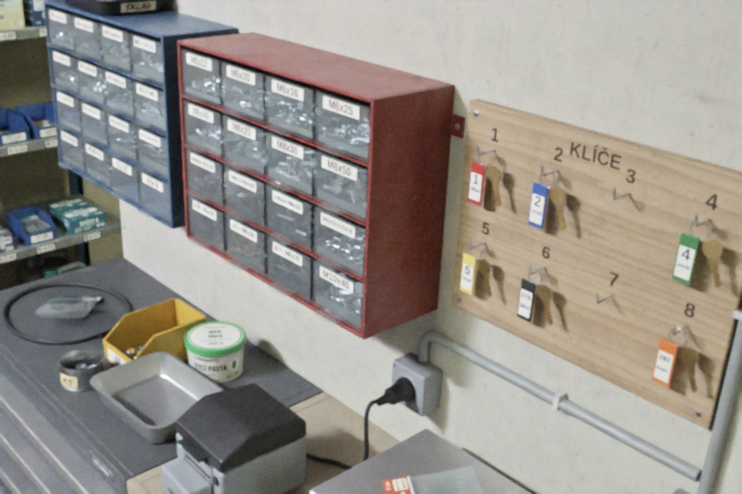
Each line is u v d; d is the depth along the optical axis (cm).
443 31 116.8
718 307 95.0
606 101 101.1
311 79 116.7
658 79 95.5
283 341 165.2
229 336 161.0
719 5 88.4
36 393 155.6
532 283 111.1
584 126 104.1
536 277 113.1
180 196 154.0
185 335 160.6
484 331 125.1
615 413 111.3
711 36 89.9
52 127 286.1
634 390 106.0
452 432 135.7
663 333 101.0
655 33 94.4
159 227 191.0
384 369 144.4
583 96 103.2
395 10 122.3
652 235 98.9
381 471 120.8
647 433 108.3
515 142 110.2
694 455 104.0
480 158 115.1
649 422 107.7
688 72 92.7
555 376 117.2
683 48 92.5
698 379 99.0
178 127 149.1
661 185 96.5
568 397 116.5
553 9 103.2
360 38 129.0
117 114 160.0
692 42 91.6
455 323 129.1
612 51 98.8
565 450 119.2
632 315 103.5
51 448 148.0
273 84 122.5
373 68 124.7
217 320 181.3
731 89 89.7
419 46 120.7
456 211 123.3
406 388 132.8
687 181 94.0
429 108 115.5
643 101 97.5
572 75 103.6
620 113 100.1
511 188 112.5
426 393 132.7
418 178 118.5
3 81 309.0
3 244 287.6
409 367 133.9
